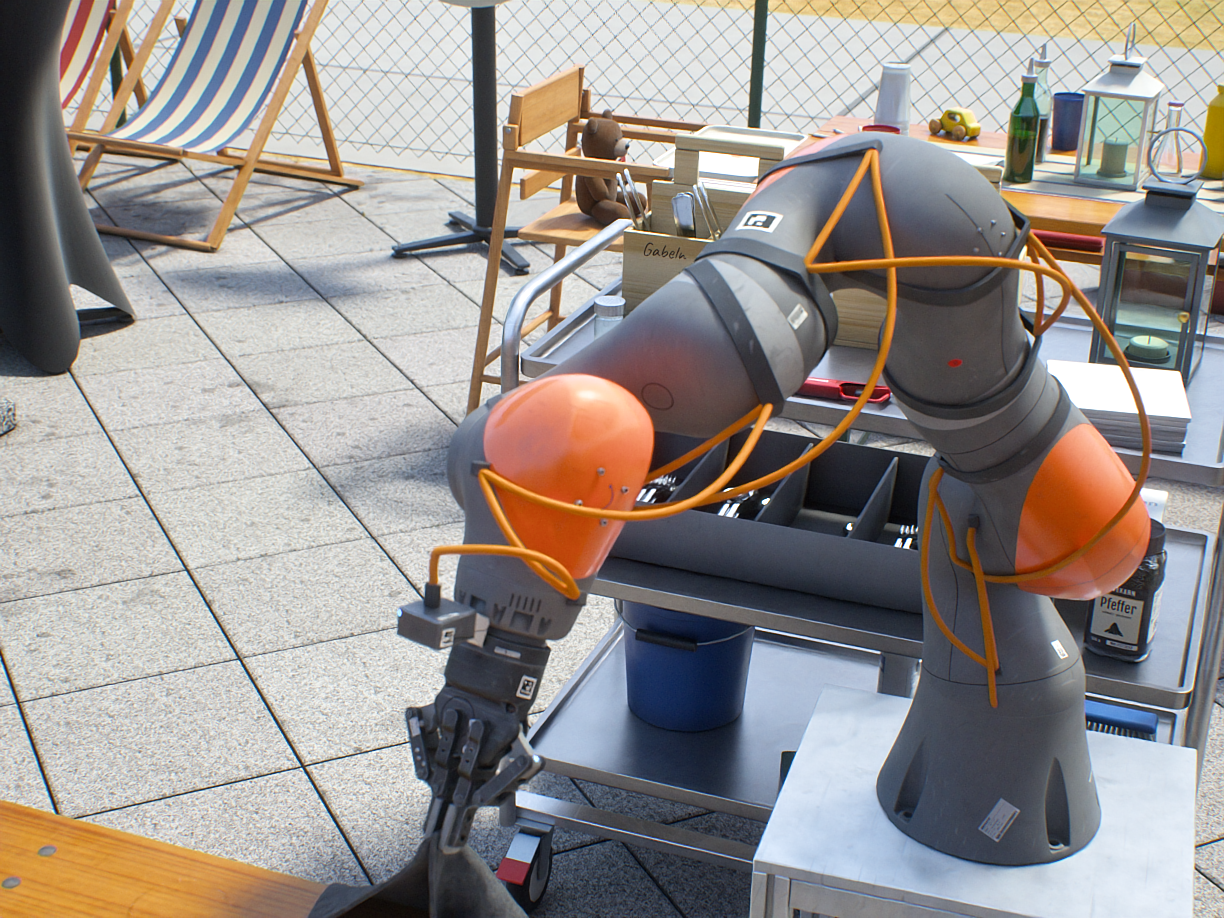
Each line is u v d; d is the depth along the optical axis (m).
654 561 2.518
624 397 1.373
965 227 1.479
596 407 1.350
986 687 1.853
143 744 3.112
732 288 1.434
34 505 3.984
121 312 5.093
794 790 1.998
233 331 5.071
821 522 2.663
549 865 2.736
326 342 5.009
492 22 5.580
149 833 2.875
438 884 1.428
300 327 5.118
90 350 4.897
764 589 2.468
